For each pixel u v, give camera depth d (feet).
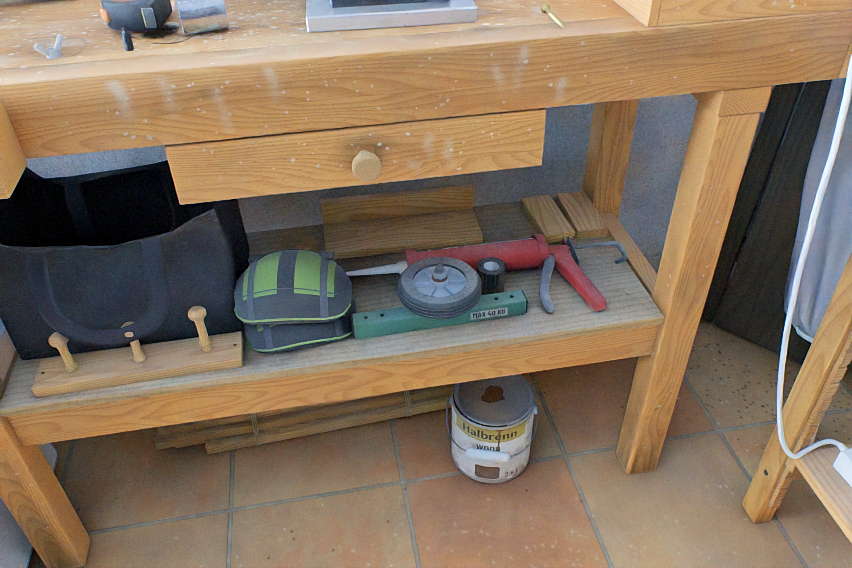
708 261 3.444
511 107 2.743
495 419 4.149
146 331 3.253
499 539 4.129
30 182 3.711
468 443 4.275
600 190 4.399
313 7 2.730
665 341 3.746
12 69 2.459
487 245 3.860
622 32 2.635
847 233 3.819
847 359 3.299
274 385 3.513
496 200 4.982
